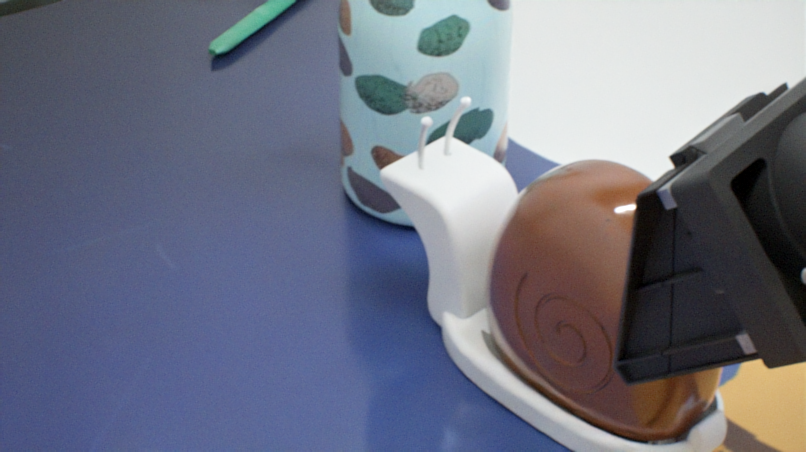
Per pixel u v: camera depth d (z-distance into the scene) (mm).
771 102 592
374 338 713
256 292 738
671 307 583
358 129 756
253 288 741
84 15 947
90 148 833
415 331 717
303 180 811
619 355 610
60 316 723
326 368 696
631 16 950
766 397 683
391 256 761
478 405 678
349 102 755
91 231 775
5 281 744
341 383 689
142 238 771
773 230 533
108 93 877
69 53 912
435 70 721
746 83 889
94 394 682
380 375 693
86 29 934
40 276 747
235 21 942
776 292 522
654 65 904
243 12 951
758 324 530
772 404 679
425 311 728
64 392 683
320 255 761
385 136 747
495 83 744
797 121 538
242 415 672
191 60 906
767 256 542
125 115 859
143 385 687
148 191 803
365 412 674
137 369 695
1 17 945
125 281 744
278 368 696
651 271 582
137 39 925
